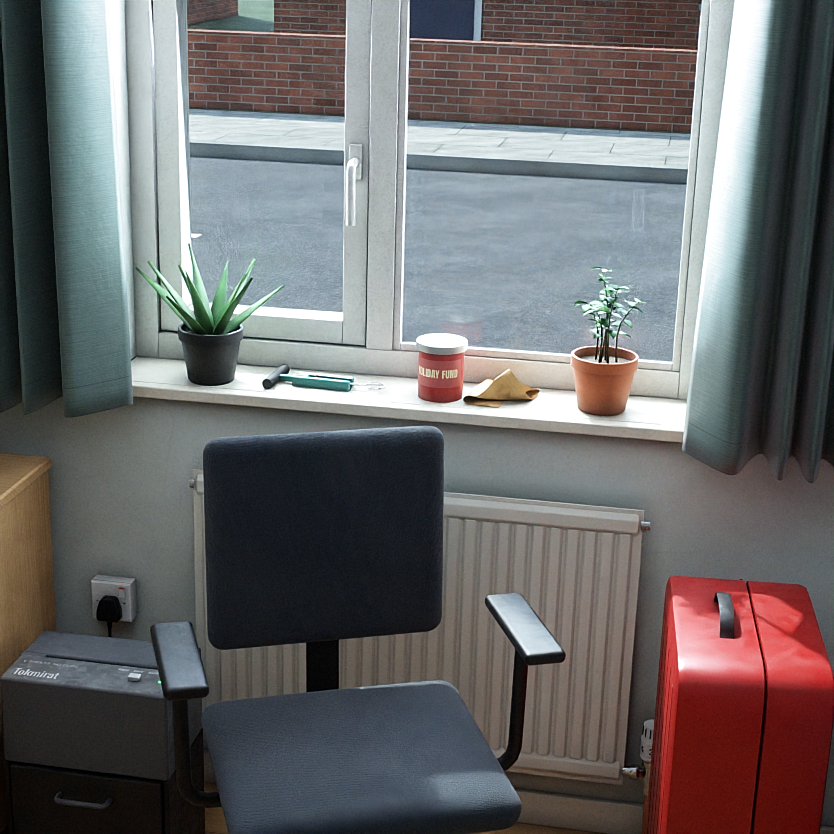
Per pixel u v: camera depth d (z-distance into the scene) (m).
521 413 2.974
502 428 2.996
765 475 2.925
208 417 3.106
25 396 2.950
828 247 2.616
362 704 2.715
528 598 3.039
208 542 2.673
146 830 2.927
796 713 2.496
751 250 2.613
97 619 3.298
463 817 2.429
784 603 2.760
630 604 3.004
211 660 3.212
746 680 2.508
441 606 2.816
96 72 2.817
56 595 3.299
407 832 2.409
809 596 2.799
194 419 3.113
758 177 2.575
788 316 2.668
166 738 2.866
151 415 3.128
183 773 2.514
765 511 2.947
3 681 2.893
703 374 2.770
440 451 2.734
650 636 3.070
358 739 2.595
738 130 2.611
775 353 2.778
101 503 3.211
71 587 3.286
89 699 2.869
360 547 2.727
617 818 3.191
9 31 2.747
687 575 3.016
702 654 2.563
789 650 2.584
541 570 3.012
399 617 2.785
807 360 2.764
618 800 3.195
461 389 3.047
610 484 2.989
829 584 2.967
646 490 2.979
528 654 2.489
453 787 2.472
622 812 3.185
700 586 2.821
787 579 2.980
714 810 2.564
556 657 2.495
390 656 3.137
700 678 2.514
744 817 2.562
